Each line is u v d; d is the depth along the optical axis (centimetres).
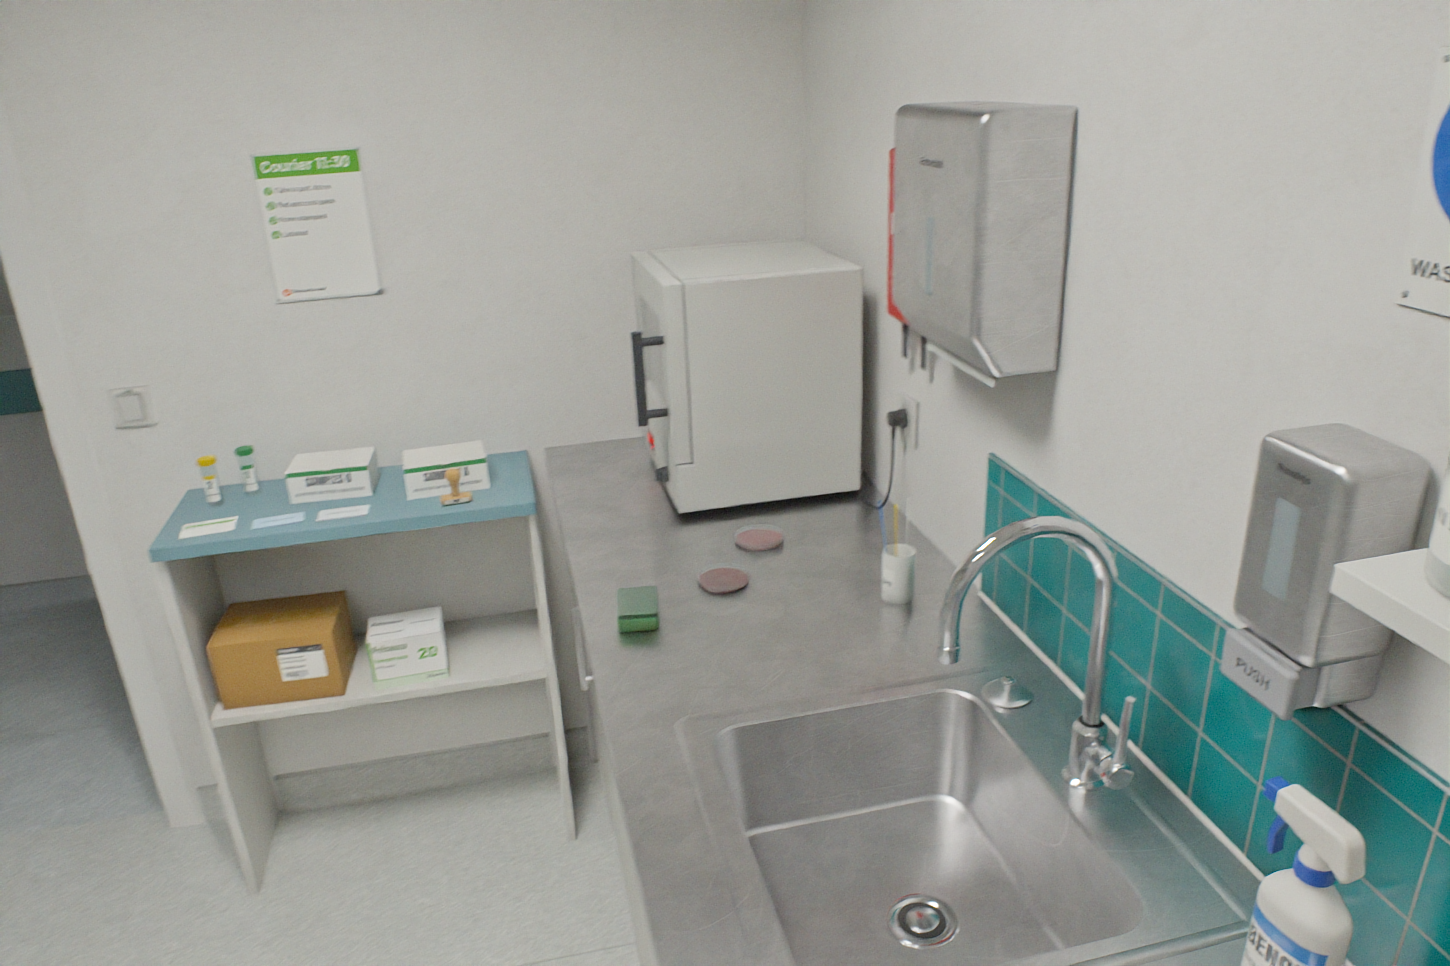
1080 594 138.3
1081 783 122.7
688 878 112.5
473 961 215.8
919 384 185.8
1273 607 89.7
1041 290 133.1
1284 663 89.7
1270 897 86.6
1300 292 94.4
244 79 203.2
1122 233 120.5
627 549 191.0
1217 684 112.0
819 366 197.4
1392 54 81.0
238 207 211.5
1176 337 113.2
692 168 229.7
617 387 243.9
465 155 218.0
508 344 234.5
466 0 207.3
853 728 142.7
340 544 242.3
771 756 141.0
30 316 209.2
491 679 230.1
